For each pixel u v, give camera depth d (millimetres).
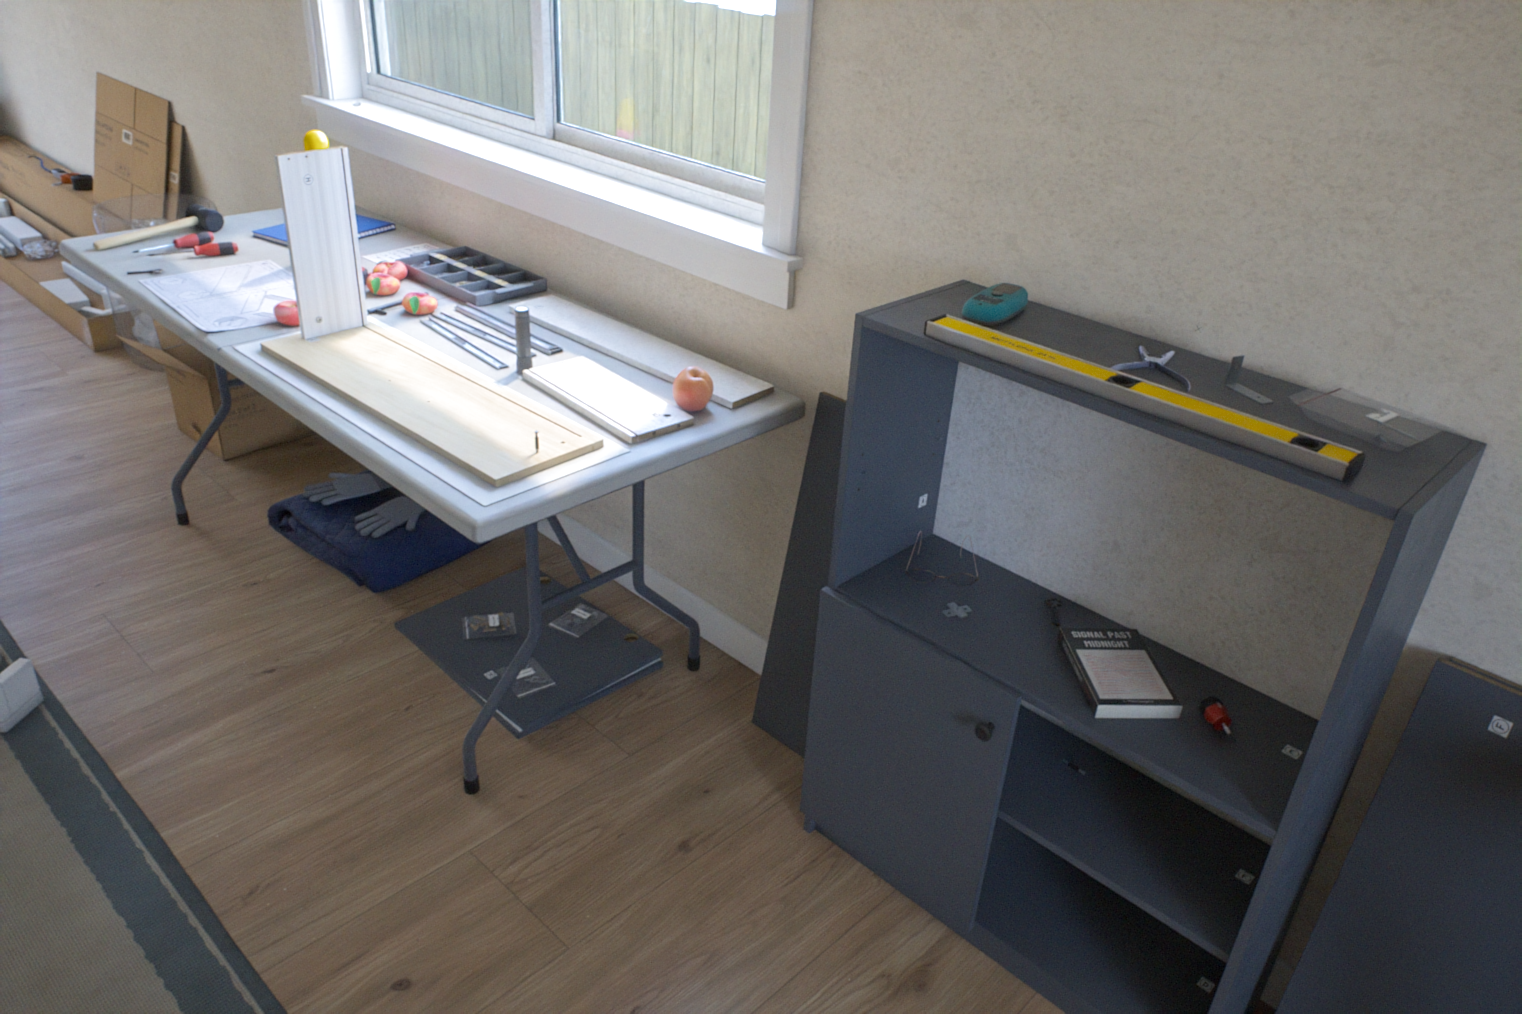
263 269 2685
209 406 3314
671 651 2700
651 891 2063
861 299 2078
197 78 3806
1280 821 1496
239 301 2481
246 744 2337
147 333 3959
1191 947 1929
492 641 2637
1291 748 1627
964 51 1771
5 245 4920
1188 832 1823
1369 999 1662
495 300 2579
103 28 4252
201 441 3018
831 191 2047
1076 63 1650
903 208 1948
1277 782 1562
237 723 2391
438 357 2236
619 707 2509
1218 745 1624
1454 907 1564
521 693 2466
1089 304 1759
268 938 1926
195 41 3724
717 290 2342
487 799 2240
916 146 1889
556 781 2295
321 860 2081
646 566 2836
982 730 1727
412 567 2874
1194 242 1612
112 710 2403
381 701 2479
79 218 4703
